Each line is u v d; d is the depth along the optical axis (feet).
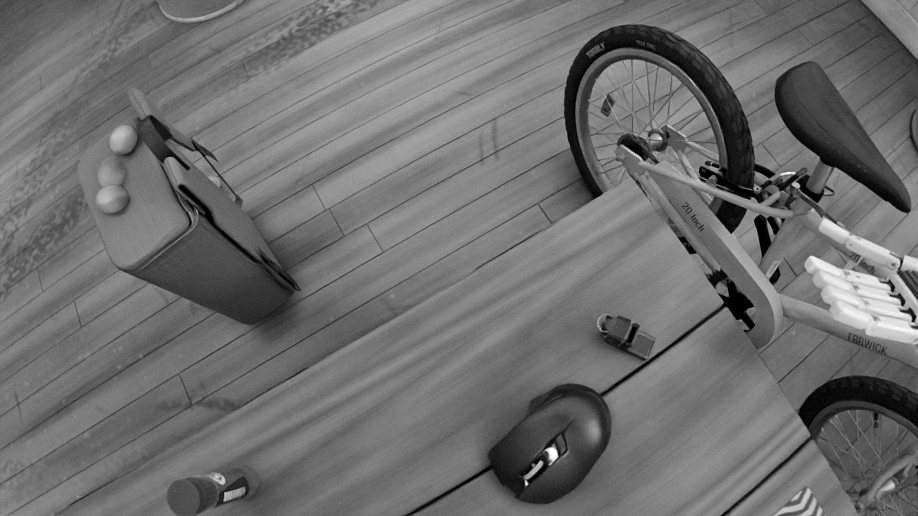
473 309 1.376
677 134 3.255
